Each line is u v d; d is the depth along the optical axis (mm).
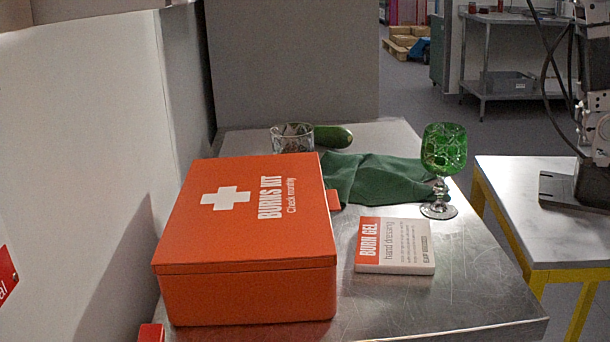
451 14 4063
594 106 655
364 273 631
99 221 519
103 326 499
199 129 1171
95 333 474
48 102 409
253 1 1136
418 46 6167
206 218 589
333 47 1196
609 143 672
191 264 506
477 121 3896
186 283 515
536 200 758
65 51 445
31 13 373
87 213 487
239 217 588
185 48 1039
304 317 543
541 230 672
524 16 3718
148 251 696
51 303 388
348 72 1226
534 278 614
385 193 831
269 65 1209
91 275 483
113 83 585
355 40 1190
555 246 630
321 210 595
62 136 437
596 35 616
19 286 334
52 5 371
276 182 675
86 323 456
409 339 514
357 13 1160
